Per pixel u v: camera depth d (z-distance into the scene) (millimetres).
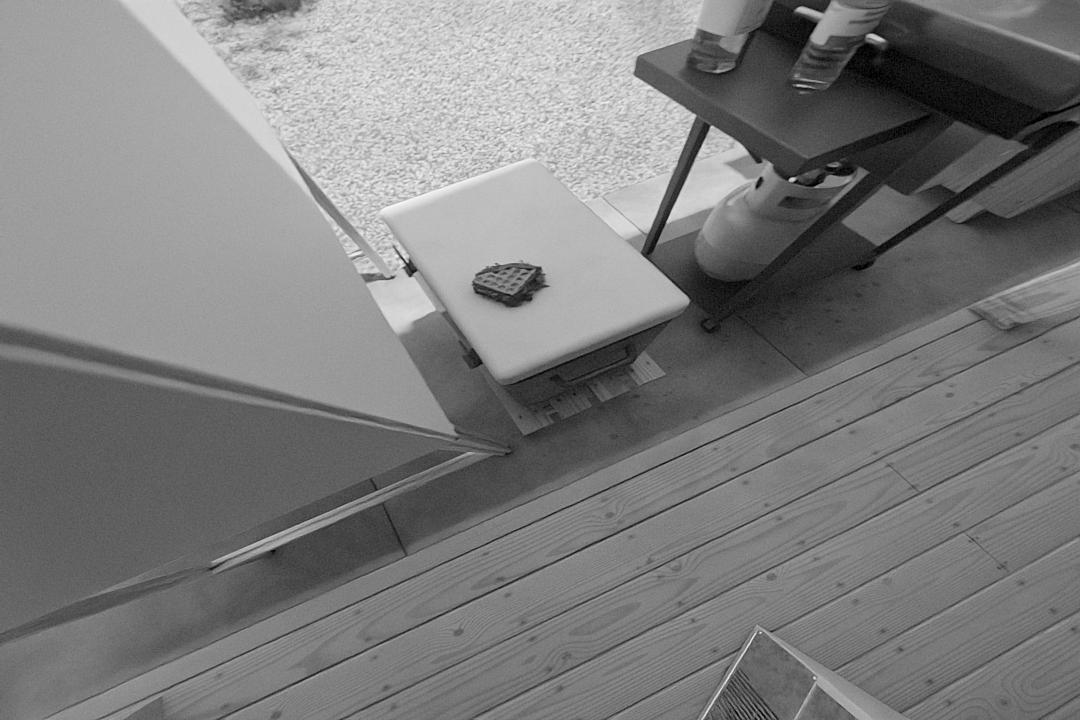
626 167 1709
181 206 189
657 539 1049
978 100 460
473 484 1149
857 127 497
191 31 619
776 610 960
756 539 1032
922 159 541
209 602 1061
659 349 1300
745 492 1085
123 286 119
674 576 1008
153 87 267
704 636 948
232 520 344
